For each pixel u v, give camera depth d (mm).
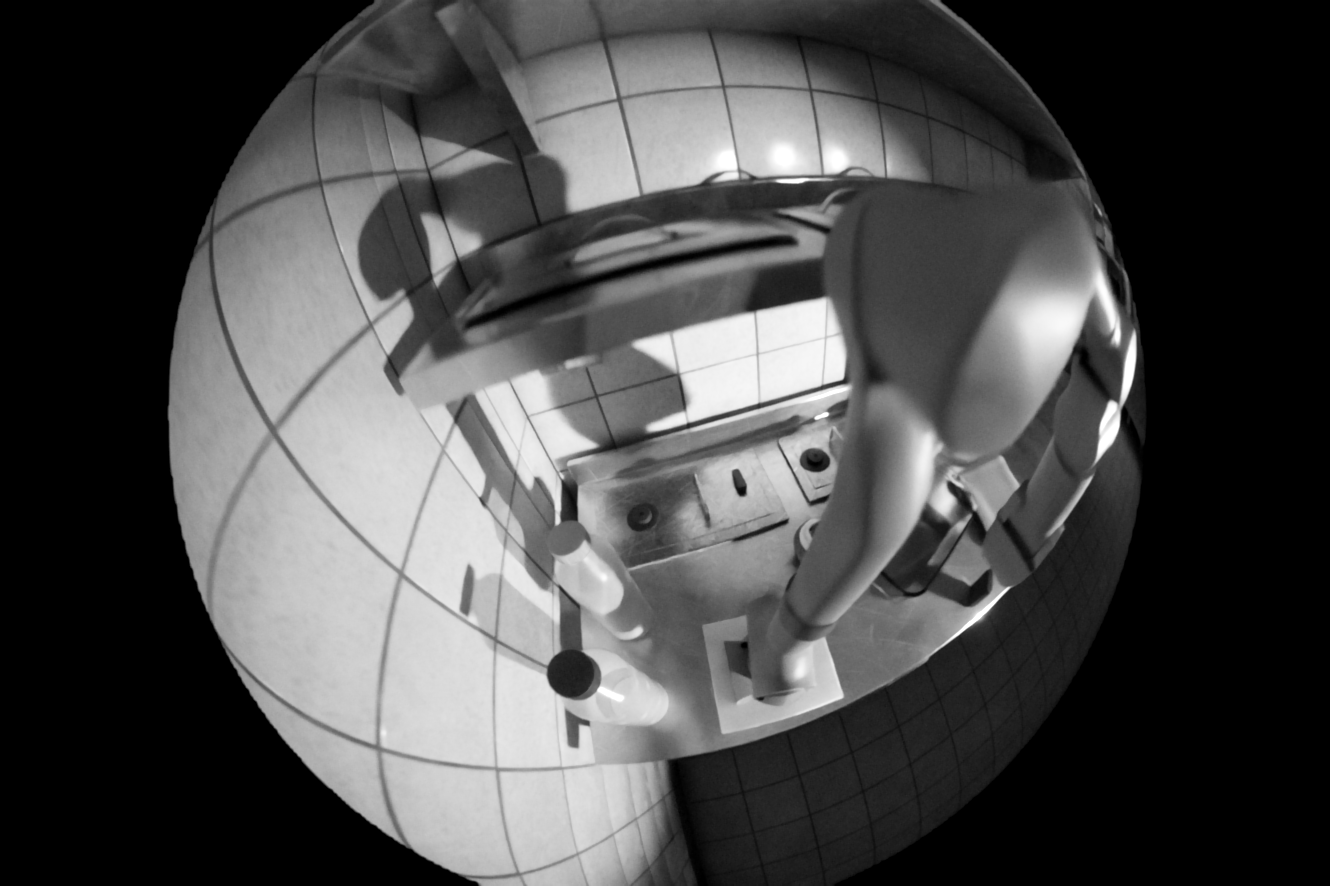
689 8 204
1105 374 62
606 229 439
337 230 178
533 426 635
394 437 248
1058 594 573
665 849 326
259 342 103
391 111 219
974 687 586
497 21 146
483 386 238
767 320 581
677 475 652
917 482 109
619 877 147
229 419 73
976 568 347
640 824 333
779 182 424
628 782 409
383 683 134
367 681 120
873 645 338
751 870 312
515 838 116
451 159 340
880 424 106
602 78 315
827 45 280
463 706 199
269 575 81
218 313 58
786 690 234
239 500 73
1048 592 631
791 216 360
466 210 392
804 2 156
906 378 68
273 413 116
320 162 130
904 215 64
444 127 305
